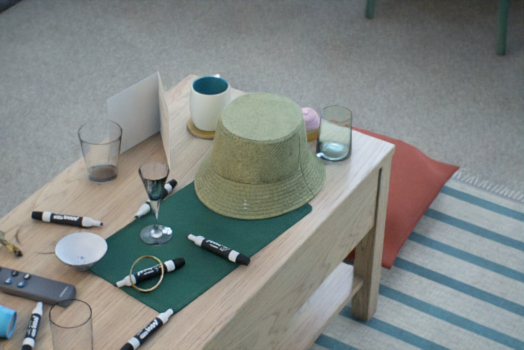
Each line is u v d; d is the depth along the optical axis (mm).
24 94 3502
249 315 2186
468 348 2698
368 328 2743
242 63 3669
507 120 3449
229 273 2191
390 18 3916
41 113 3425
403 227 2872
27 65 3632
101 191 2379
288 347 2521
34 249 2232
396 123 3424
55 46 3726
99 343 2039
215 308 2115
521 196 3159
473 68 3676
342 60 3697
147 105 2489
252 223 2305
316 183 2395
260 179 2311
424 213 3089
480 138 3373
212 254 2228
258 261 2219
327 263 2439
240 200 2317
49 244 2245
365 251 2657
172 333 2062
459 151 3320
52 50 3706
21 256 2216
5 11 3896
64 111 3435
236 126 2320
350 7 3970
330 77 3616
